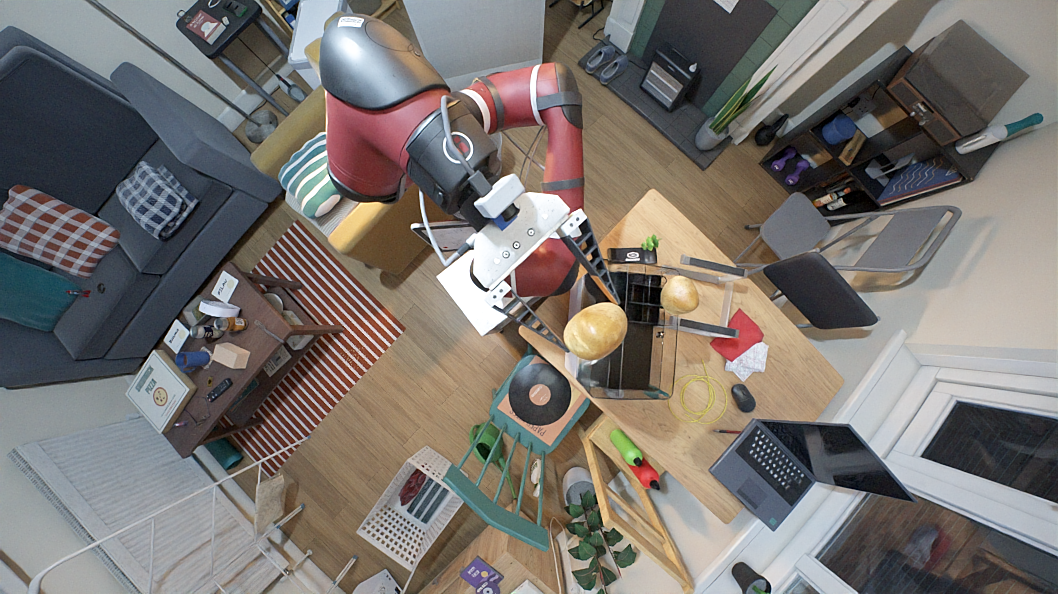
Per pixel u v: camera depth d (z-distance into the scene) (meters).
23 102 0.883
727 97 1.474
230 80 1.475
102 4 0.969
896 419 0.785
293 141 1.080
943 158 1.096
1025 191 0.784
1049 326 0.556
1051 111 0.860
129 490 1.112
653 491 1.292
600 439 1.151
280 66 1.617
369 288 1.630
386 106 0.189
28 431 1.038
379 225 1.094
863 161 1.222
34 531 0.888
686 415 0.864
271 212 1.648
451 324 1.623
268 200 1.517
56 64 0.890
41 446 0.993
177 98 1.229
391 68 0.181
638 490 1.149
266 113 1.661
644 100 1.652
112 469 1.115
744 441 0.719
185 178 1.224
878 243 0.927
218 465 1.572
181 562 1.074
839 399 0.893
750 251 1.646
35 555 0.859
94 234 1.134
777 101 1.315
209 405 1.160
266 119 1.656
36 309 1.108
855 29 0.903
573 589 1.128
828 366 0.871
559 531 1.575
